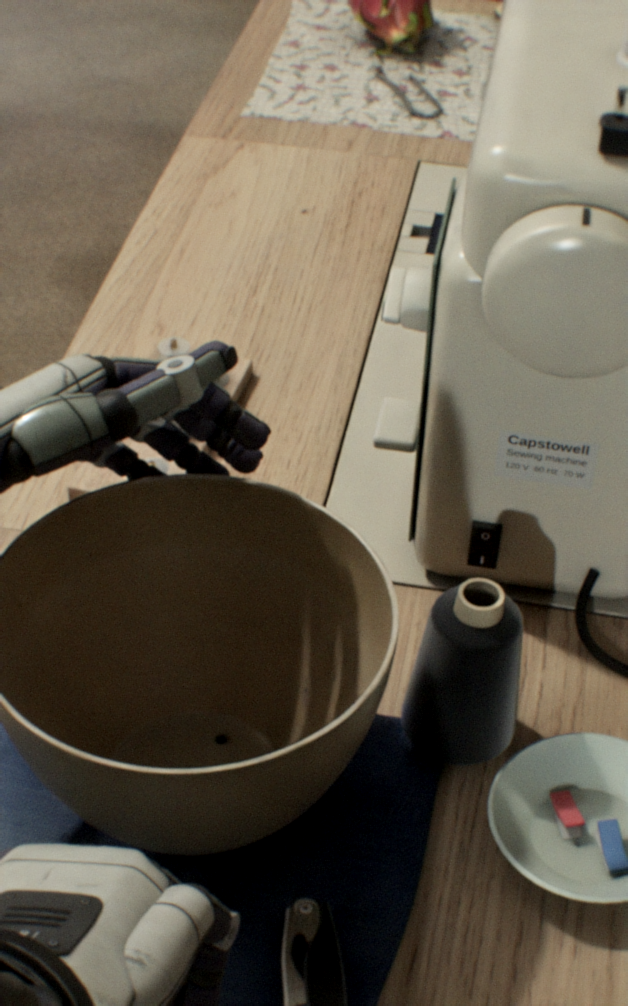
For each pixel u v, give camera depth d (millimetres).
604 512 781
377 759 752
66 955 424
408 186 1148
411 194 1162
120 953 443
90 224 2495
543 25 754
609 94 698
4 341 2253
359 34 1350
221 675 760
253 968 665
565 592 833
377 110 1238
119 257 1065
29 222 2497
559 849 710
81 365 651
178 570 743
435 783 742
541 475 771
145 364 669
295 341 997
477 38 1354
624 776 734
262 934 677
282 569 734
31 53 2980
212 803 606
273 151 1182
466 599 709
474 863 711
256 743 750
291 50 1319
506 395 740
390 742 760
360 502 887
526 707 780
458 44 1342
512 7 781
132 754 742
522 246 646
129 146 2692
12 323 2286
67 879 472
